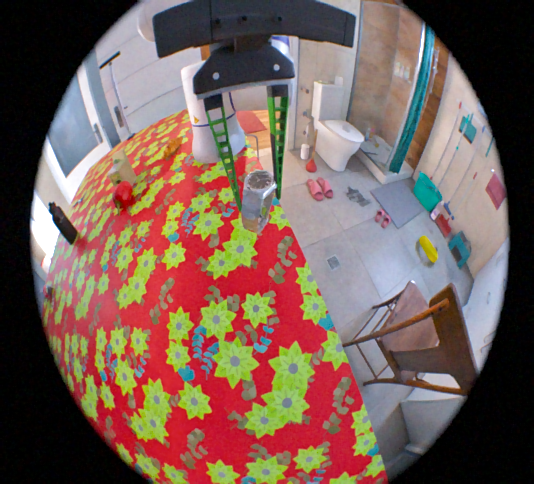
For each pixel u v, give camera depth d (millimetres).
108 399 143
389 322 553
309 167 1786
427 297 1013
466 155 828
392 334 549
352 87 1583
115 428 107
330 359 232
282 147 184
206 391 206
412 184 1809
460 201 1061
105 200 468
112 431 97
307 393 206
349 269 1213
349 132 1456
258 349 247
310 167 1780
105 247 348
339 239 1354
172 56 781
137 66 644
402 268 1184
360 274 1187
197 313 275
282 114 167
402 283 1115
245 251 341
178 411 178
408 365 392
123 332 238
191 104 379
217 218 386
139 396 175
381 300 1066
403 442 414
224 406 195
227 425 177
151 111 993
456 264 1126
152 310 271
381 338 551
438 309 231
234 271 319
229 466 130
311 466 129
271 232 363
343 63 1320
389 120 1931
